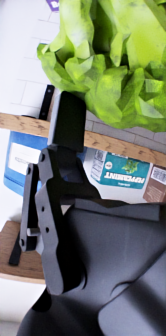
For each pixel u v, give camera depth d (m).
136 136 0.438
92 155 0.437
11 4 0.281
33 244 0.077
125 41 0.050
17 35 0.316
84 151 0.289
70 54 0.064
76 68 0.057
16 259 0.279
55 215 0.050
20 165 0.242
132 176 0.330
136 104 0.053
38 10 0.303
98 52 0.076
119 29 0.058
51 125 0.077
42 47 0.069
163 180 0.349
